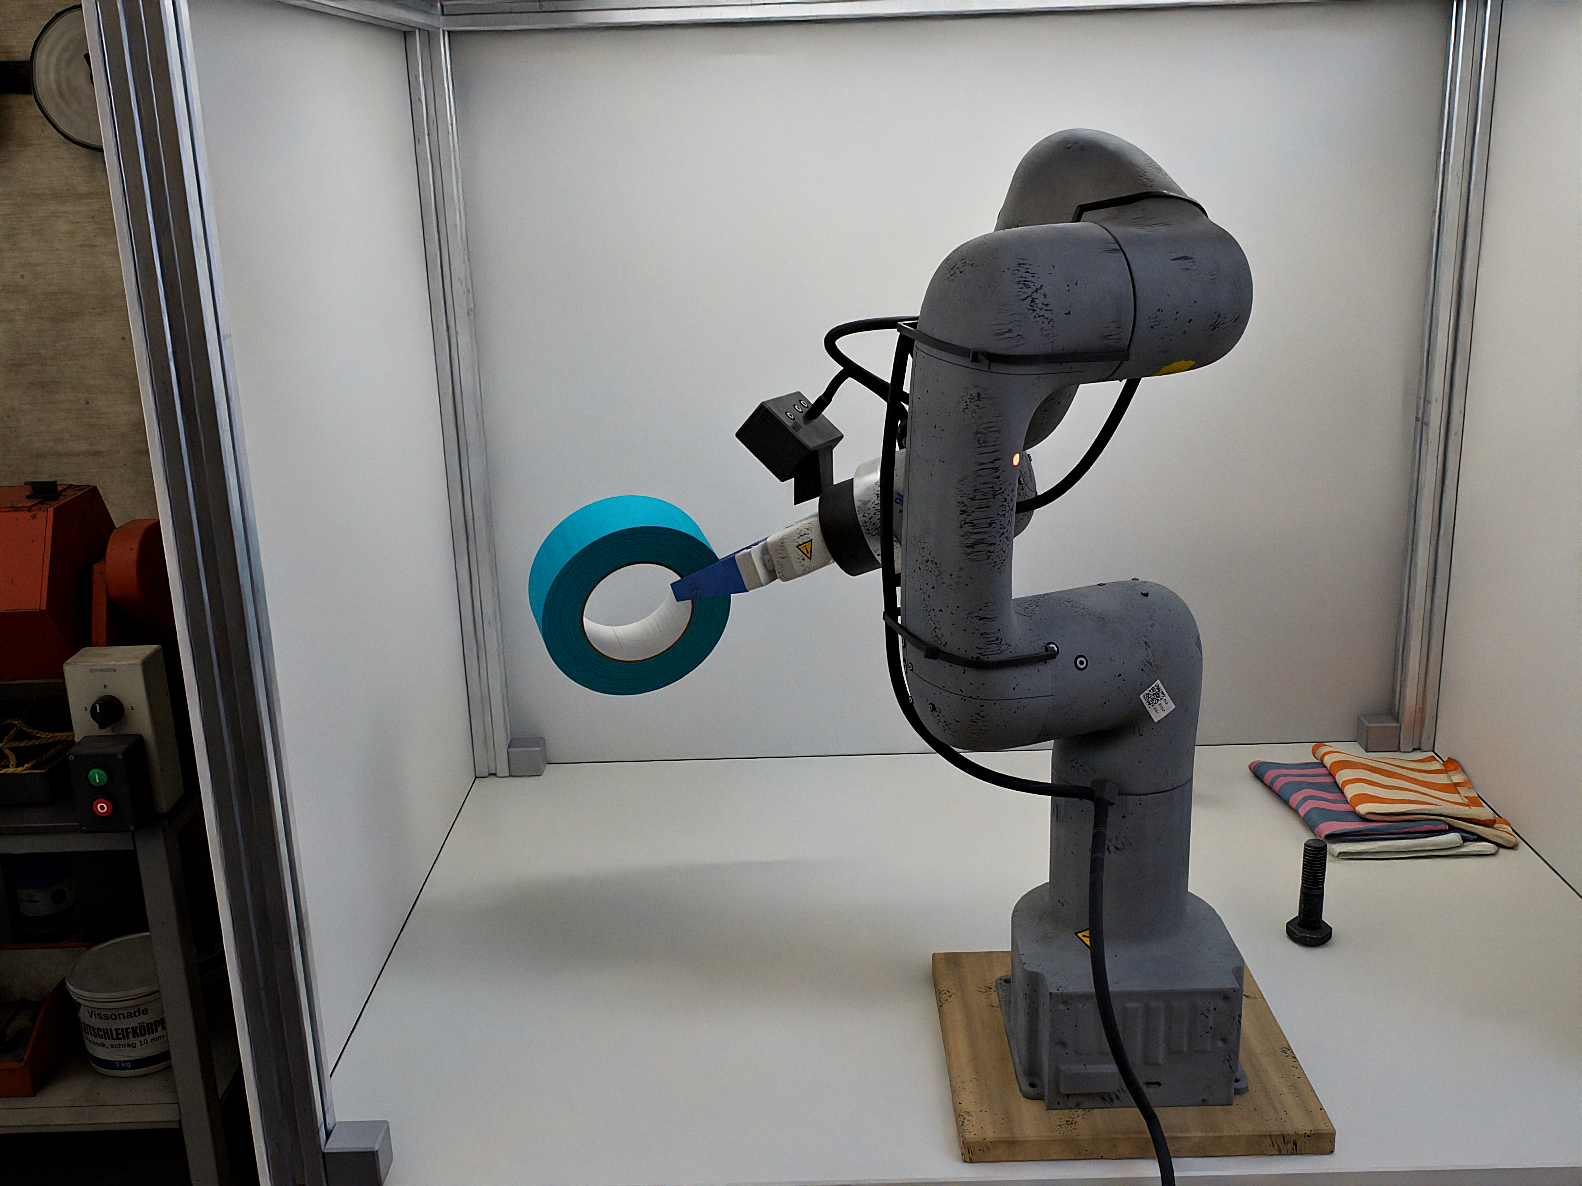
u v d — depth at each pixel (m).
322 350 0.995
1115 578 1.380
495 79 1.263
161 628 2.127
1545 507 1.170
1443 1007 1.000
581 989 1.055
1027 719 0.823
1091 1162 0.864
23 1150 2.312
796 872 1.209
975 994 1.003
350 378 1.055
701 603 1.099
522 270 1.307
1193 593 1.384
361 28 1.107
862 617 1.392
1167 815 0.878
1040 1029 0.892
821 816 1.305
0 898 2.537
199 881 2.616
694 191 1.288
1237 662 1.402
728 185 1.286
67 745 2.202
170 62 0.692
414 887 1.183
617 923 1.141
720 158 1.280
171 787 1.992
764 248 1.300
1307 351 1.322
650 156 1.280
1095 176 0.814
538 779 1.399
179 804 2.008
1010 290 0.737
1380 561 1.374
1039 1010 0.889
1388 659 1.400
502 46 1.256
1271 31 1.250
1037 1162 0.865
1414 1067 0.939
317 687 0.965
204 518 0.757
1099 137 0.838
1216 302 0.777
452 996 1.052
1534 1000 1.004
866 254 1.301
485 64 1.260
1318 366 1.326
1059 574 1.379
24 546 2.003
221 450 0.741
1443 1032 0.973
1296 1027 0.984
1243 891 1.157
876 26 1.250
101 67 0.692
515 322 1.319
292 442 0.931
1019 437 0.760
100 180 2.293
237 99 0.856
